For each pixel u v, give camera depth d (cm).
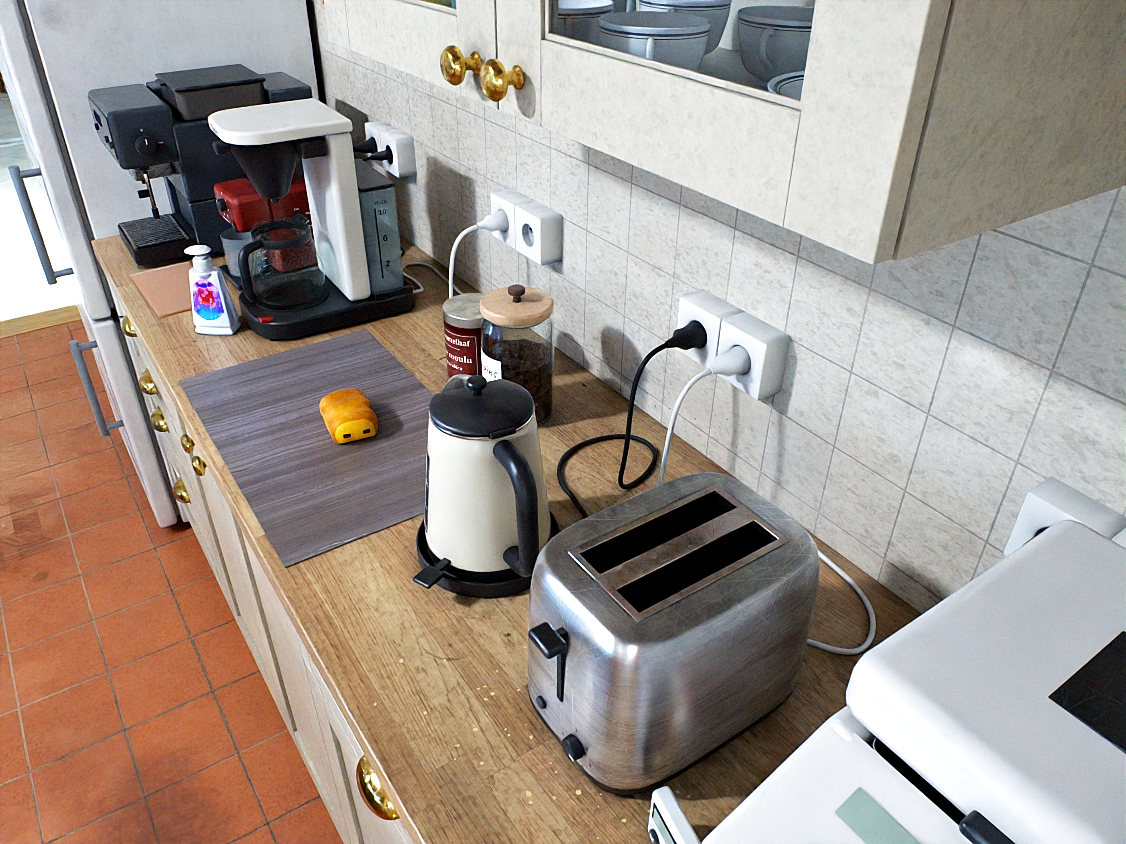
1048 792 43.4
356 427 123.7
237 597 187.4
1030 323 76.8
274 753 184.1
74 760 181.2
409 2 84.3
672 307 120.3
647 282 123.3
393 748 82.7
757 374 103.6
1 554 234.7
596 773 77.8
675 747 76.6
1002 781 44.5
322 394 136.6
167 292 167.5
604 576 74.7
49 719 189.7
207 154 171.9
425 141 169.9
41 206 471.3
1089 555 58.7
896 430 93.7
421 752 82.4
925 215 47.8
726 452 120.4
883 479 97.5
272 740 186.8
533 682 83.7
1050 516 76.5
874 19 42.5
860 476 100.4
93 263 195.7
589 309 138.6
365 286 155.4
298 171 184.4
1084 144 54.8
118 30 176.5
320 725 126.6
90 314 200.7
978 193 50.0
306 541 107.3
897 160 44.1
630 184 119.5
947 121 44.8
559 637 72.7
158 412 193.7
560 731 81.2
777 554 77.5
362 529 109.4
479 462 91.8
